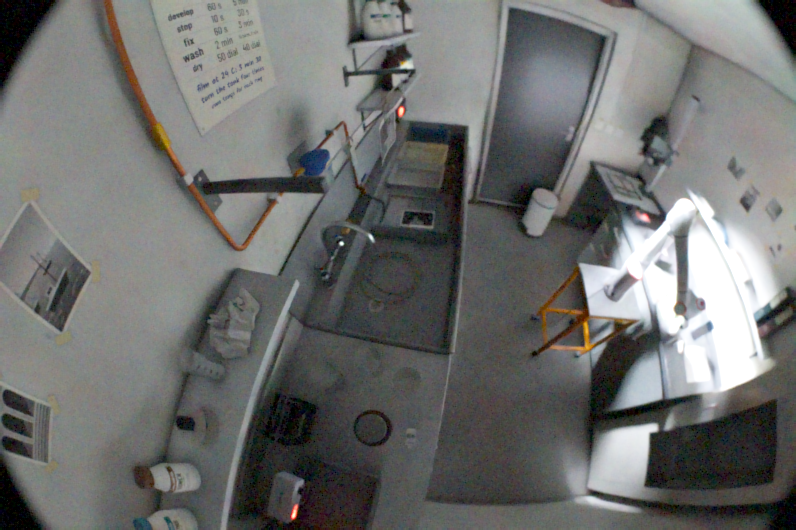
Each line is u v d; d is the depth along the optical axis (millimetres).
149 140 241
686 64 589
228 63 334
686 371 711
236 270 556
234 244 501
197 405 365
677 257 648
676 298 697
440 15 1112
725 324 636
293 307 849
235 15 269
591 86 1256
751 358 372
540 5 884
